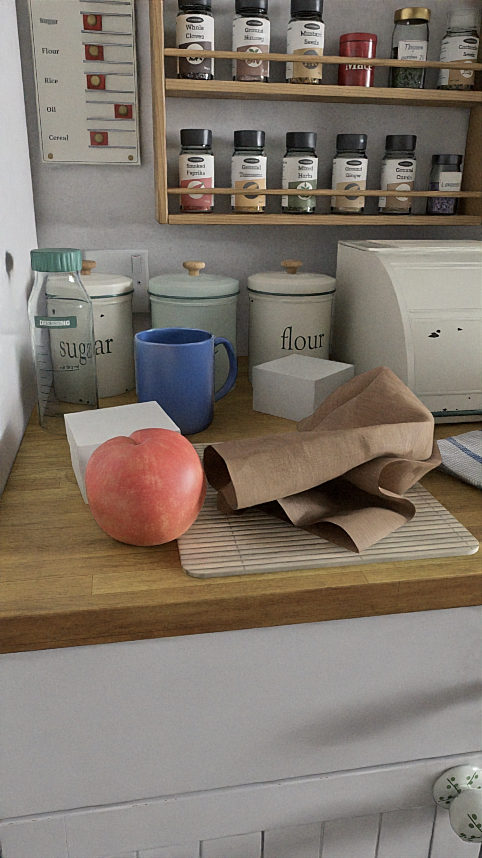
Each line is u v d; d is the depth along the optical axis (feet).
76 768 1.470
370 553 1.480
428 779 1.684
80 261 2.065
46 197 2.834
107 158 2.792
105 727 1.445
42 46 2.611
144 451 1.422
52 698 1.394
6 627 1.274
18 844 1.518
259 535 1.549
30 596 1.329
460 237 3.216
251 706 1.497
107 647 1.374
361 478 1.598
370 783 1.652
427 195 2.880
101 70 2.676
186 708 1.466
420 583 1.414
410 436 1.623
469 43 2.741
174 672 1.426
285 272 2.673
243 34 2.596
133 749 1.480
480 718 1.640
